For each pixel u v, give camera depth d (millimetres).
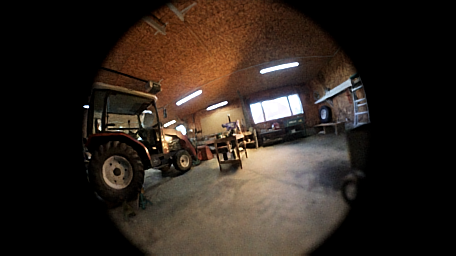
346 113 1643
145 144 1966
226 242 412
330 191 494
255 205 765
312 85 3200
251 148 4201
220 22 922
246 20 907
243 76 2799
